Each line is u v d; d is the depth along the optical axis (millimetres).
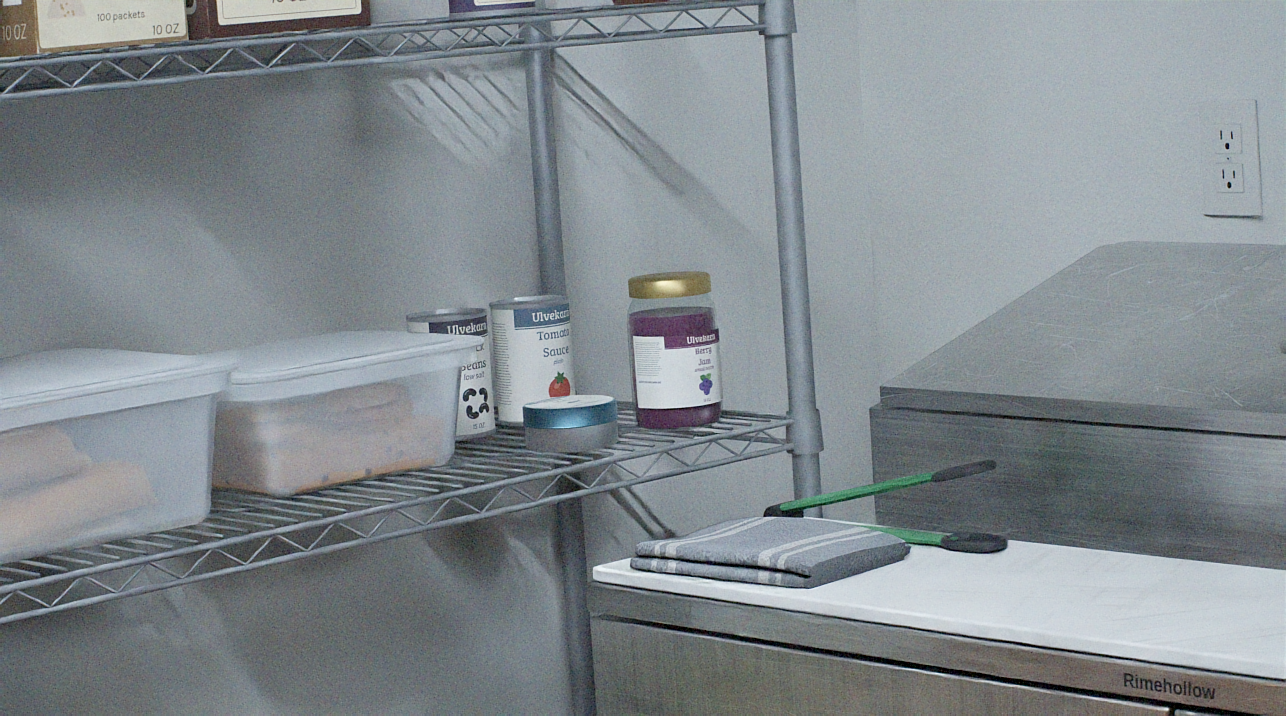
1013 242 3105
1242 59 2851
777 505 2546
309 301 2737
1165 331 2593
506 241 2897
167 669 2645
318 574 2758
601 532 3001
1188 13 2892
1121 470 2464
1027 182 3079
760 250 3139
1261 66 2836
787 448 2660
